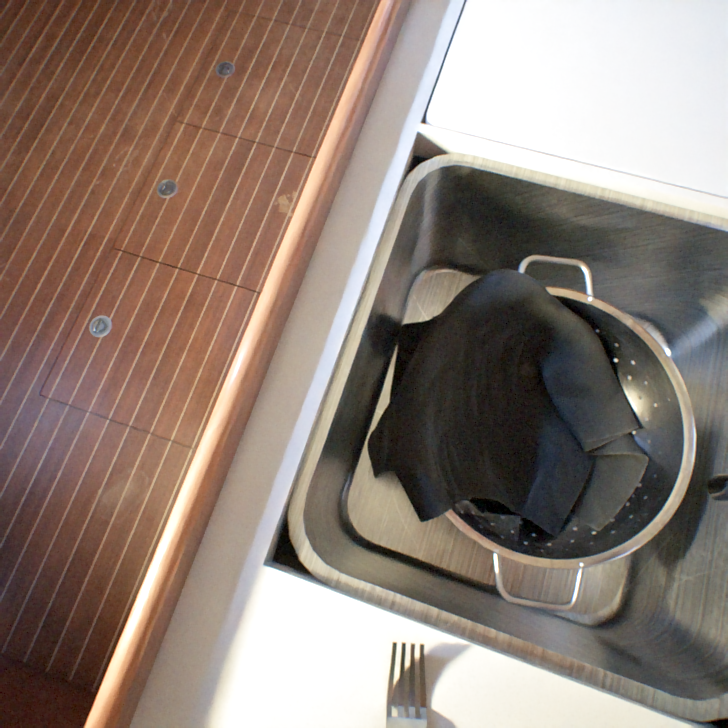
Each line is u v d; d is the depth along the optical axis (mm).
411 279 587
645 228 448
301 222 390
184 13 1669
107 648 1171
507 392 539
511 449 527
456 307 473
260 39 1627
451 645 337
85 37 1660
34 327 1394
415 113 450
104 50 1642
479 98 452
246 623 346
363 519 533
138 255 1442
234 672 339
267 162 1503
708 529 419
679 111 439
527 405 538
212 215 1464
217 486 360
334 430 412
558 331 505
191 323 1377
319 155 408
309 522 391
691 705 333
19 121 1581
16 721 958
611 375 503
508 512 496
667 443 459
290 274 383
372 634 341
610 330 487
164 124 1555
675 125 436
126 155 1531
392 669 330
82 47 1649
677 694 340
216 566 357
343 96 422
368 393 524
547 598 506
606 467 501
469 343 496
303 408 384
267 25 1641
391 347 579
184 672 340
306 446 384
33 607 1202
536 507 482
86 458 1291
